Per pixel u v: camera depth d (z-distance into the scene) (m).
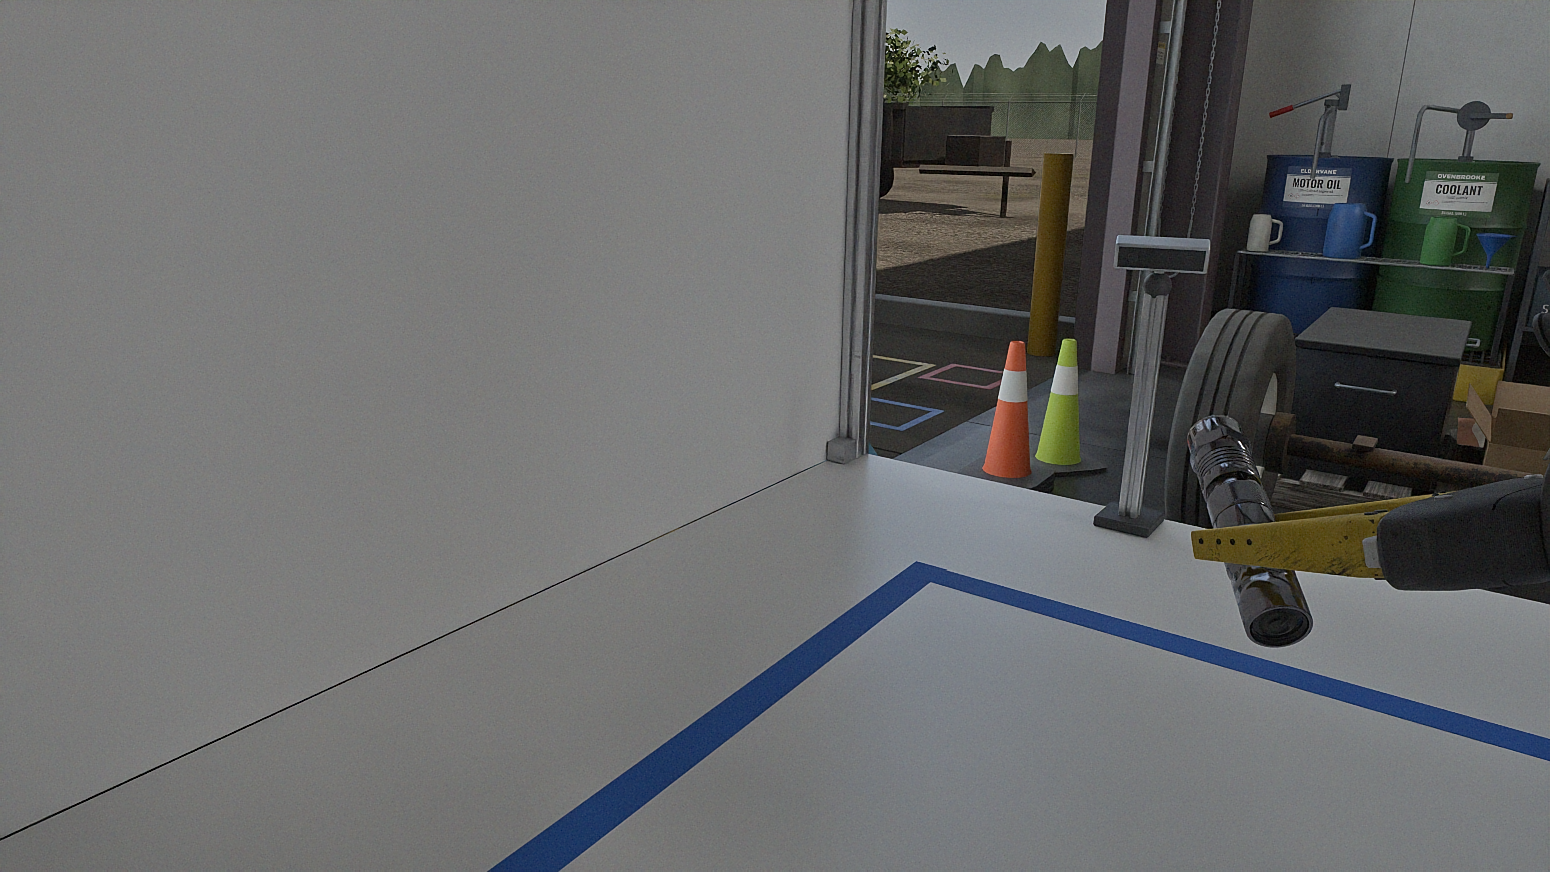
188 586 0.677
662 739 0.722
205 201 0.642
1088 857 0.610
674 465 1.073
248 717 0.729
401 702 0.762
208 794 0.655
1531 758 0.711
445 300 0.802
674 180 0.993
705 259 1.053
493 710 0.754
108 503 0.627
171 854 0.601
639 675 0.805
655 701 0.769
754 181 1.096
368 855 0.603
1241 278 5.267
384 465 0.784
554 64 0.848
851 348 1.304
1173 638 0.873
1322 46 5.403
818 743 0.719
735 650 0.845
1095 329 5.100
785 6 1.085
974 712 0.760
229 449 0.683
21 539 0.592
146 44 0.598
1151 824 0.640
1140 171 4.846
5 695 0.599
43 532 0.600
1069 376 3.594
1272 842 0.624
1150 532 1.091
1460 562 0.326
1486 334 4.851
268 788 0.662
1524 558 0.323
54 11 0.558
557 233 0.884
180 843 0.610
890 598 0.941
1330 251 4.871
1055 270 5.328
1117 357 5.082
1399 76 5.236
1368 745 0.724
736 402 1.142
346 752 0.701
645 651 0.841
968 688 0.792
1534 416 2.886
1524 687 0.802
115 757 0.658
